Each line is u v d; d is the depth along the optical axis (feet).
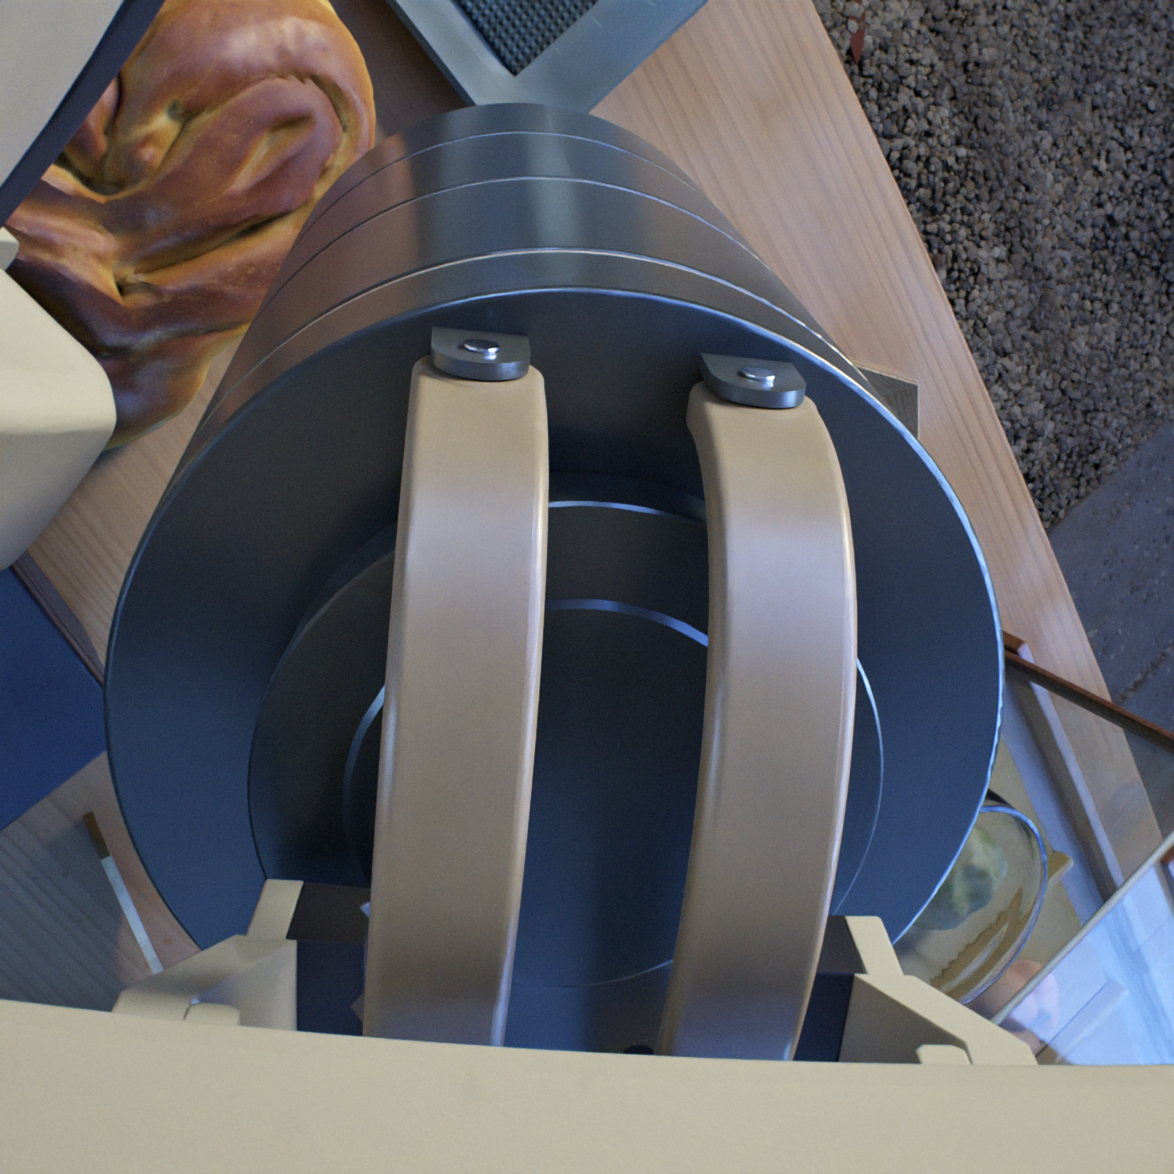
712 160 1.699
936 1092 0.460
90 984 1.632
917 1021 0.554
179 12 1.243
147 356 1.327
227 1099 0.428
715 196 1.714
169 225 1.289
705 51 1.654
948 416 1.971
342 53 1.334
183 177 1.273
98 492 1.485
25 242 1.242
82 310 1.276
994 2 5.233
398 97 1.509
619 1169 0.416
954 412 1.974
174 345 1.338
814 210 1.782
